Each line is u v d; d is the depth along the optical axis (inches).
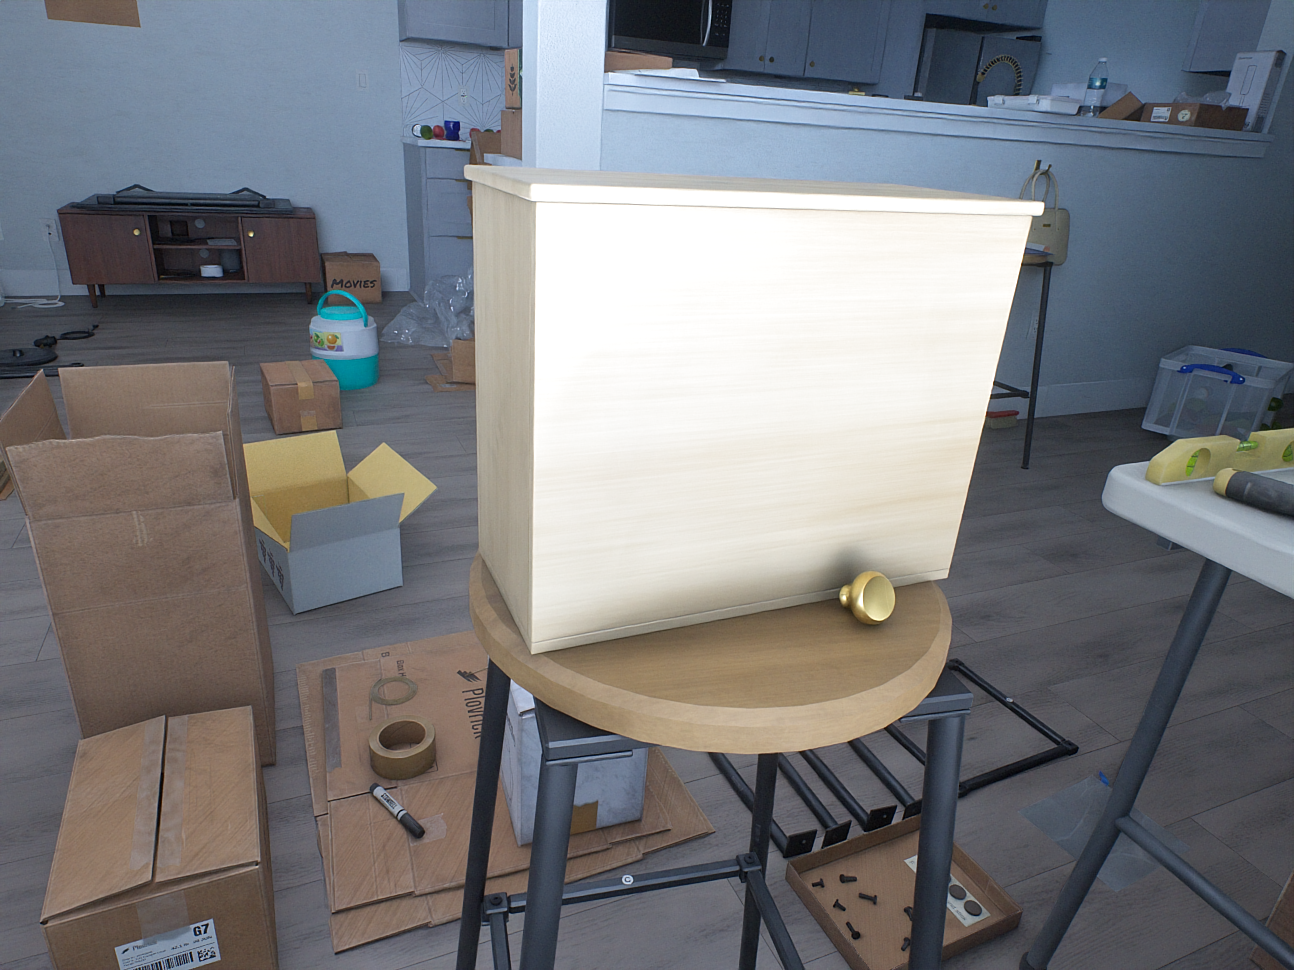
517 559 19.17
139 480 44.64
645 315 16.74
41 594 72.44
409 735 56.70
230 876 38.23
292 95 183.58
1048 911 48.21
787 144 103.55
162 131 176.94
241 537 48.45
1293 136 138.45
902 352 19.71
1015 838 53.22
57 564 45.12
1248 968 45.55
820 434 19.70
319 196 193.29
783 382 18.70
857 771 58.06
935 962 23.18
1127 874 51.05
